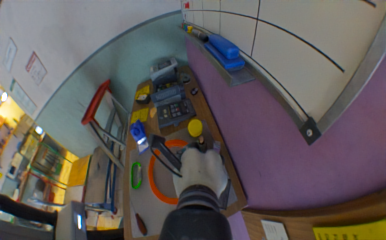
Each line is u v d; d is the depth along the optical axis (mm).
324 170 52
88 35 409
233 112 293
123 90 819
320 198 52
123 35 548
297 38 60
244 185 299
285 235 89
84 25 354
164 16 580
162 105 514
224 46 150
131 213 276
